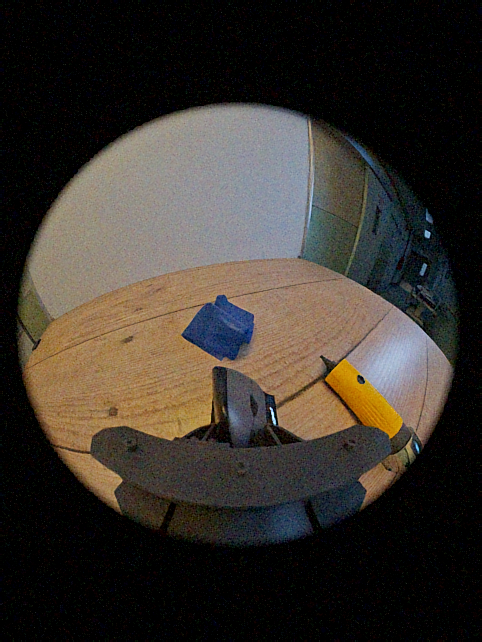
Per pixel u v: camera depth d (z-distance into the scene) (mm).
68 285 290
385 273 2660
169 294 352
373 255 1413
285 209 515
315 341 207
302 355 186
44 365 114
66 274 260
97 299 387
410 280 2948
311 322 247
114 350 190
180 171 267
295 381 155
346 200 730
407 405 83
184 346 203
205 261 562
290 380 157
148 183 251
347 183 589
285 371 167
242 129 173
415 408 70
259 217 510
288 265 581
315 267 595
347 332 221
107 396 123
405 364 138
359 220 935
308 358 181
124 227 317
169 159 213
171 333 227
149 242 404
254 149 264
